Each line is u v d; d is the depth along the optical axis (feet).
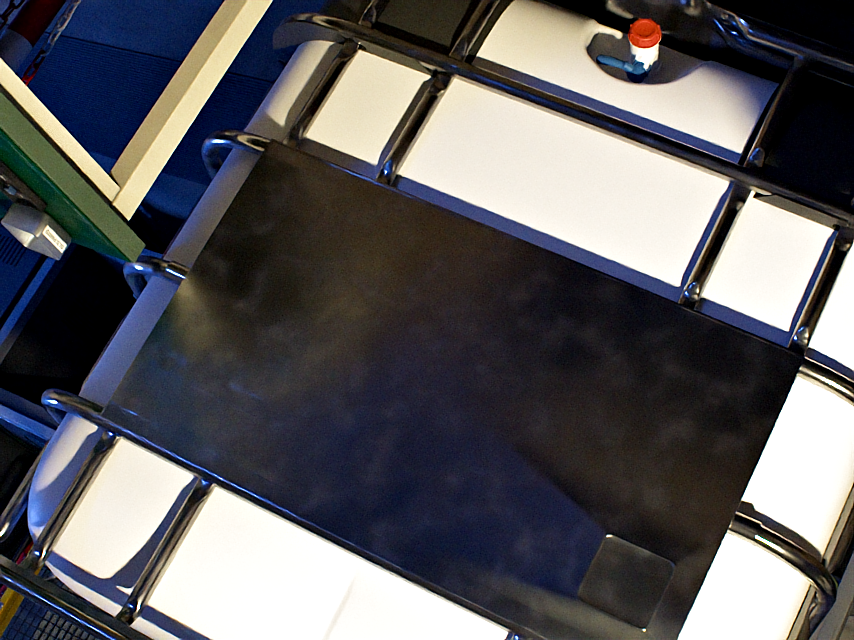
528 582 5.006
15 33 8.028
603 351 5.336
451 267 5.567
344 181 5.802
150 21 9.798
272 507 5.268
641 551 4.998
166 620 5.418
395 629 5.118
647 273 5.575
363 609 5.164
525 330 5.414
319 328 5.532
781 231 5.574
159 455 5.430
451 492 5.183
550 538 5.062
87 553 5.489
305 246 5.692
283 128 6.102
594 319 5.395
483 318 5.458
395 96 6.076
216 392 5.475
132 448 5.552
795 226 5.575
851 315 5.417
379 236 5.667
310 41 6.354
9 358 13.679
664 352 5.301
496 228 5.746
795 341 5.329
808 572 5.032
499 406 5.299
